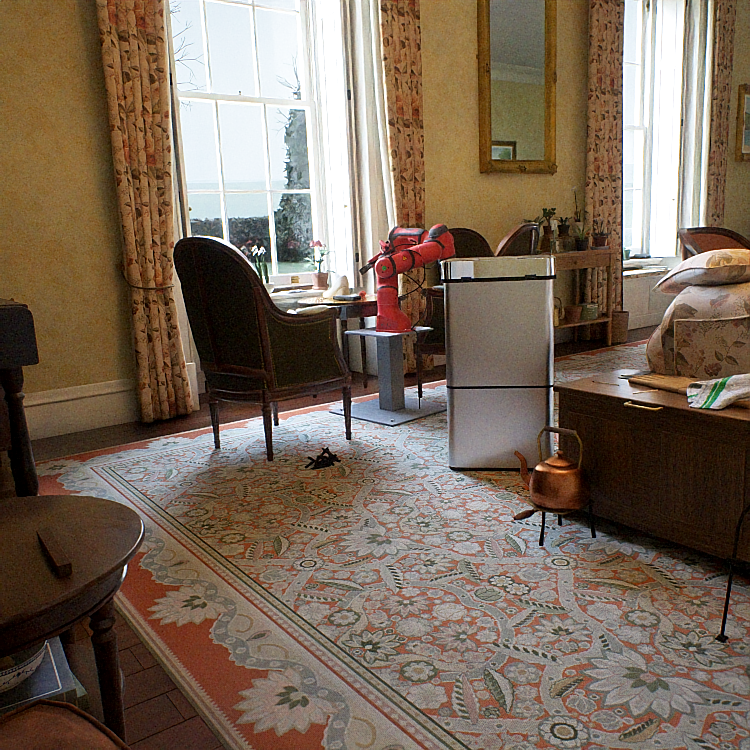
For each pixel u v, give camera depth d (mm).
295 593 1995
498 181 5459
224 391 3202
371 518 2496
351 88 4705
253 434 3643
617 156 5945
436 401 4168
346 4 4606
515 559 2138
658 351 2573
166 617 1901
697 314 2399
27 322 2294
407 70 4648
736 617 1778
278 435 3603
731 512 1931
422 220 4886
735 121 7213
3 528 1314
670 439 2045
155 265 3872
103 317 3904
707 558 2092
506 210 5547
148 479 3022
